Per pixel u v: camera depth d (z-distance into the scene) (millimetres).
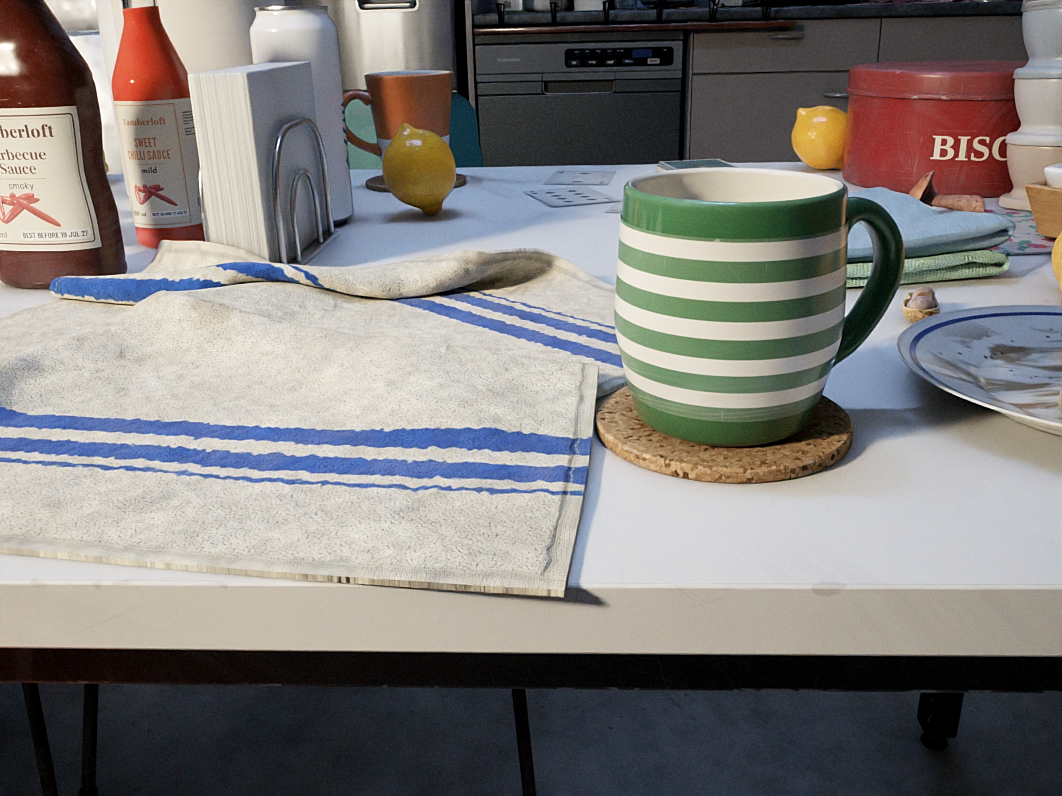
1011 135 774
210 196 603
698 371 339
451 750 1271
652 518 321
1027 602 280
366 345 442
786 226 319
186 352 465
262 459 364
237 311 477
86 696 1158
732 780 1209
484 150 2911
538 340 489
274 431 387
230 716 1343
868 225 373
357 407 401
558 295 566
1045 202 661
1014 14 2787
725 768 1228
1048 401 389
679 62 2791
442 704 1356
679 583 284
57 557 305
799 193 375
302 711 1349
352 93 922
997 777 1201
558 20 2811
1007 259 579
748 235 319
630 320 353
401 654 354
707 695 1361
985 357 436
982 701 1334
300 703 1365
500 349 476
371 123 1340
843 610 283
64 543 309
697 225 323
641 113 2851
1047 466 349
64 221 600
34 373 436
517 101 2855
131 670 362
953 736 1234
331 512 324
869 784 1196
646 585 284
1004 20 2776
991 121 812
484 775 1227
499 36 2791
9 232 606
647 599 285
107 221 616
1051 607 280
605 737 1287
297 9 719
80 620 297
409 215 824
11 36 567
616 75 2812
